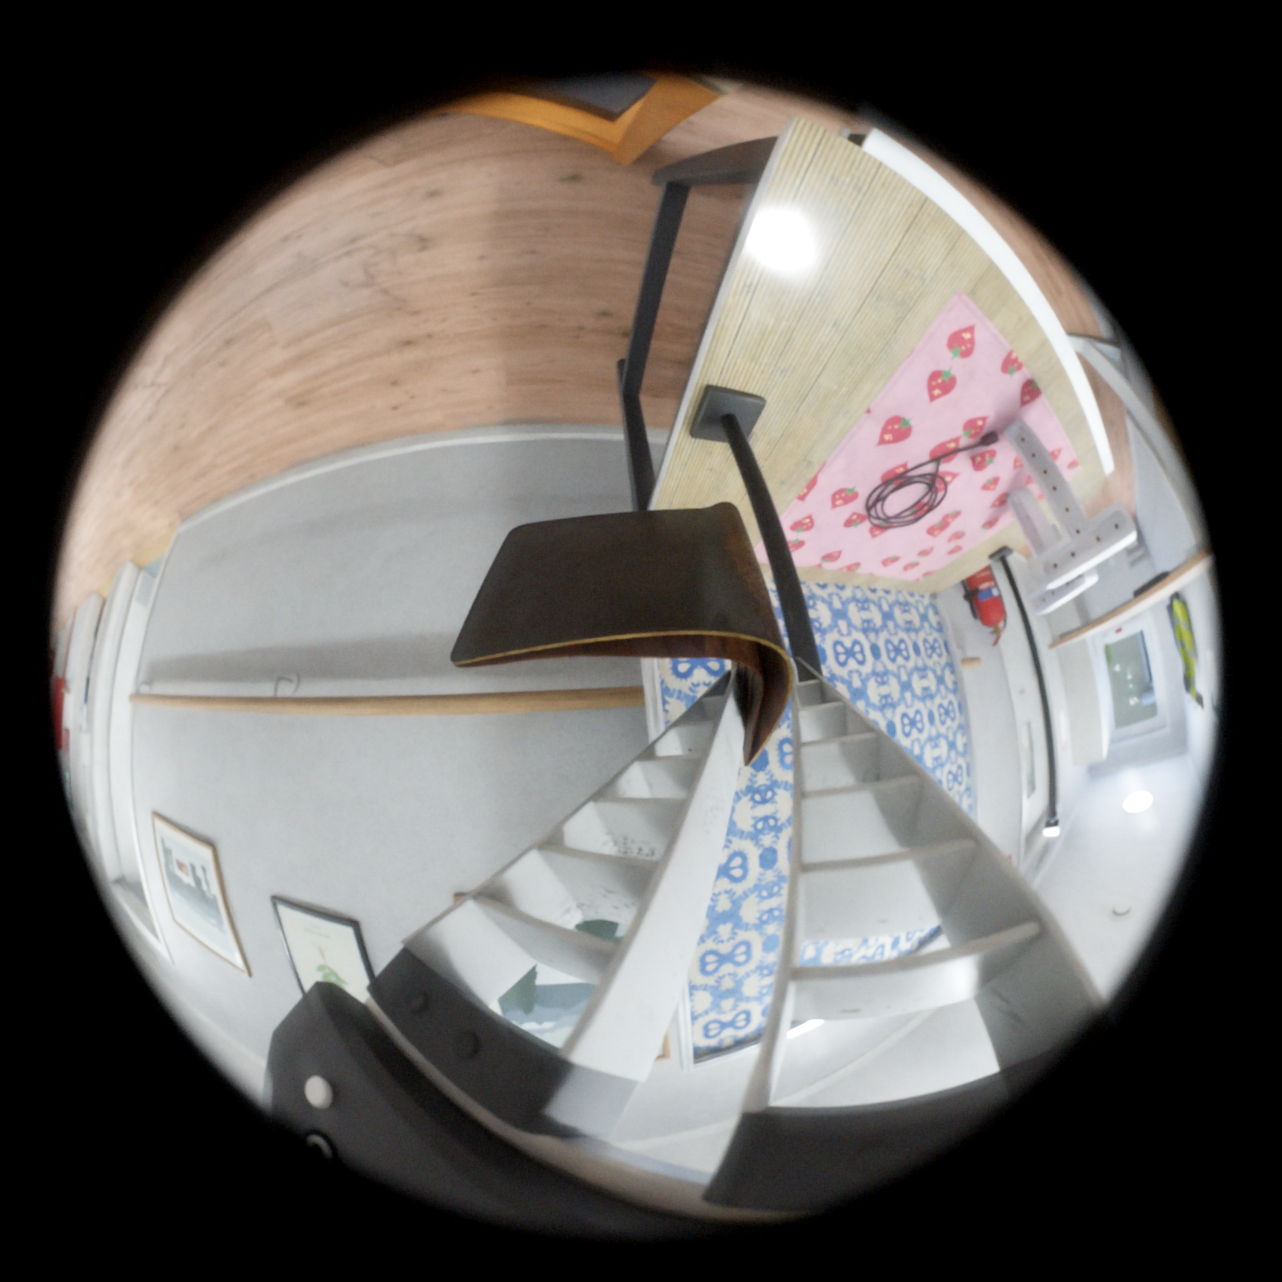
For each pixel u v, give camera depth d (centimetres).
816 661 19.3
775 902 45.1
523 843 60.5
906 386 19.9
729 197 24.4
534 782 64.6
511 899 5.4
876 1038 50.2
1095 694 101.6
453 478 81.8
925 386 19.0
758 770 51.2
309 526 69.5
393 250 24.4
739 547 9.4
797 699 9.0
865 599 66.2
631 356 56.0
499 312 52.1
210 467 46.1
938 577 62.4
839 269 10.9
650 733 49.6
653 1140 30.5
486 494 81.8
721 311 16.6
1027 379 11.3
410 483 79.1
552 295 50.6
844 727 7.6
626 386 63.9
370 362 52.1
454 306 46.5
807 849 5.5
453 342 56.7
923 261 6.8
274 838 45.5
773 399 24.8
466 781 61.9
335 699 53.4
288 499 70.1
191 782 38.5
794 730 7.2
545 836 6.3
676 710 51.9
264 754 50.9
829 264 10.7
